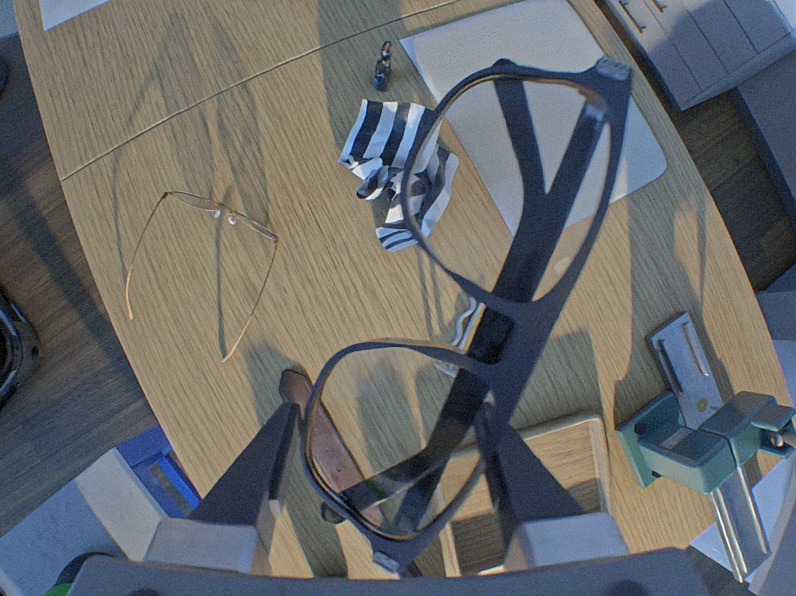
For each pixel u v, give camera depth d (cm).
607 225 47.4
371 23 46.3
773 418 32.9
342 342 43.2
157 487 52.9
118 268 41.1
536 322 8.6
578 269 8.5
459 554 42.0
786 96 134.7
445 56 46.5
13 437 117.9
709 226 49.3
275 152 43.9
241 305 42.3
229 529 7.0
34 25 41.7
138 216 41.8
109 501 48.2
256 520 7.4
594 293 46.6
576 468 44.1
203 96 43.5
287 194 43.7
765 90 141.9
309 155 44.3
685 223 48.8
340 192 44.3
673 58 137.6
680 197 49.0
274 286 42.9
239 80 44.1
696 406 45.6
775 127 145.9
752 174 157.9
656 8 131.5
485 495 42.8
